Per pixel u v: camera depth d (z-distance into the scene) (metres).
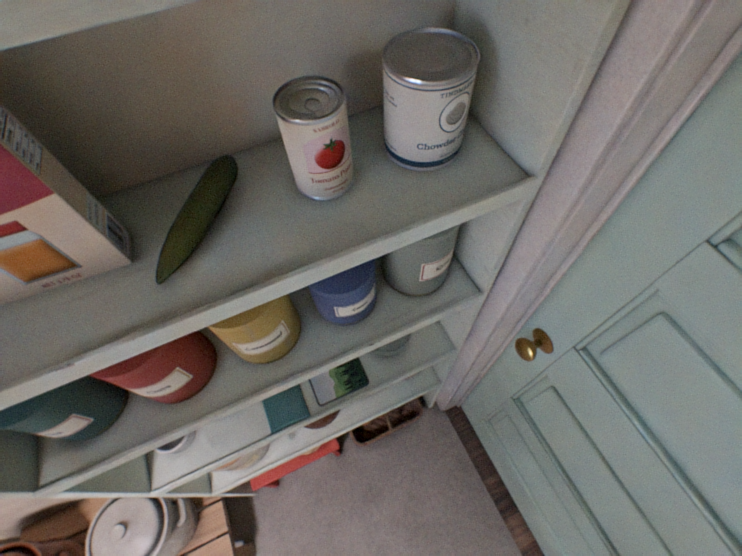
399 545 1.447
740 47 0.332
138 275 0.414
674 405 0.575
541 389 0.966
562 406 0.883
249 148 0.510
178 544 1.137
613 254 0.564
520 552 1.423
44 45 0.342
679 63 0.331
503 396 1.178
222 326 0.520
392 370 0.978
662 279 0.504
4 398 0.352
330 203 0.456
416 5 0.456
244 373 0.662
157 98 0.416
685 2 0.290
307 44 0.438
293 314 0.641
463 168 0.478
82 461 0.599
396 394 1.281
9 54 0.336
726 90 0.362
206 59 0.406
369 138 0.512
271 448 1.210
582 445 0.867
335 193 0.455
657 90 0.351
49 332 0.384
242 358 0.666
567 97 0.372
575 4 0.327
